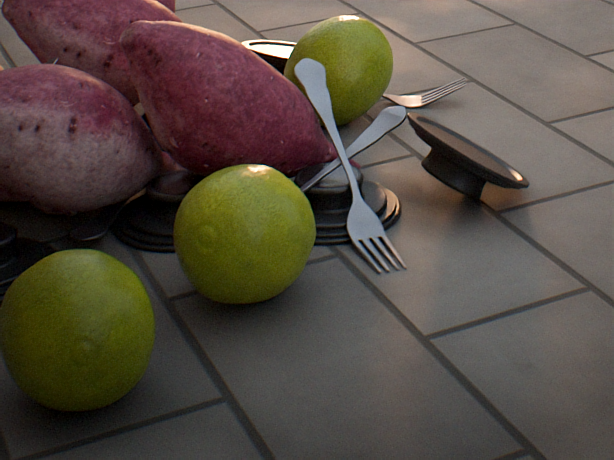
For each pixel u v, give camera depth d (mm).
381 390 593
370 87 876
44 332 549
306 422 572
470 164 740
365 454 549
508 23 1105
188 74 726
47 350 547
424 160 776
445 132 804
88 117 712
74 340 548
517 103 927
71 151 705
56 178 707
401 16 1135
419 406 580
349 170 752
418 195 789
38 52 816
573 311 653
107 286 565
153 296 683
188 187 756
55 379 549
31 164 700
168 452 555
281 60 929
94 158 713
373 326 646
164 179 767
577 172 812
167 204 745
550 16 1119
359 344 631
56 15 806
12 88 705
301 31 1105
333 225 737
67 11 808
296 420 574
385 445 554
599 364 607
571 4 1150
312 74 804
